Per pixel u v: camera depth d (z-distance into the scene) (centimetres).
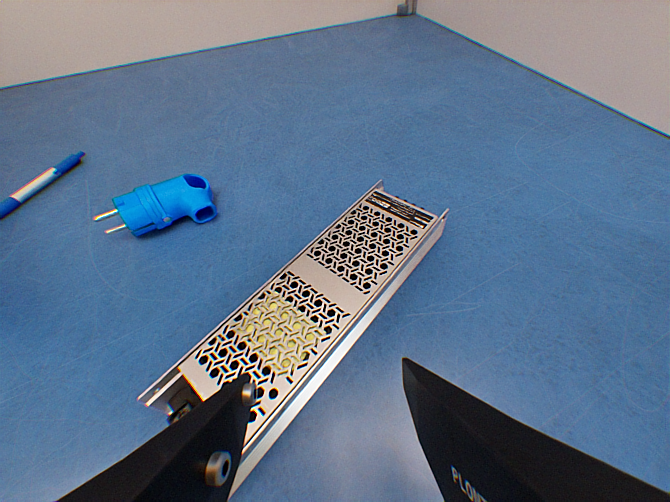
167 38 58.6
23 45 53.5
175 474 5.2
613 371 16.7
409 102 39.5
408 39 55.6
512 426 5.3
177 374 16.3
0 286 24.7
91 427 17.1
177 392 16.8
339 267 19.5
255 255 24.5
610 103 34.2
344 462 15.1
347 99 41.6
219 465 6.2
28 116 47.2
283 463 15.3
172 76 53.5
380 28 61.4
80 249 26.7
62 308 22.7
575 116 33.9
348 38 59.0
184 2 55.4
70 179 34.3
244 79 49.6
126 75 55.9
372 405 16.7
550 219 24.3
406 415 16.2
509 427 5.3
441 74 44.3
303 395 16.1
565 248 22.4
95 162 36.3
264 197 29.3
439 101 39.0
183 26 57.9
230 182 31.3
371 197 23.3
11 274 25.4
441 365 17.7
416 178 29.2
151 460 5.2
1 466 16.3
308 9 61.6
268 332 16.7
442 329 19.1
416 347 18.5
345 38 59.1
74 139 40.7
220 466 6.2
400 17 65.4
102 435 16.8
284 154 33.9
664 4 27.7
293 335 16.8
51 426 17.4
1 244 28.0
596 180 26.8
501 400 16.3
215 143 36.8
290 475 14.9
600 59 33.9
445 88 41.2
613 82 33.3
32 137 42.2
